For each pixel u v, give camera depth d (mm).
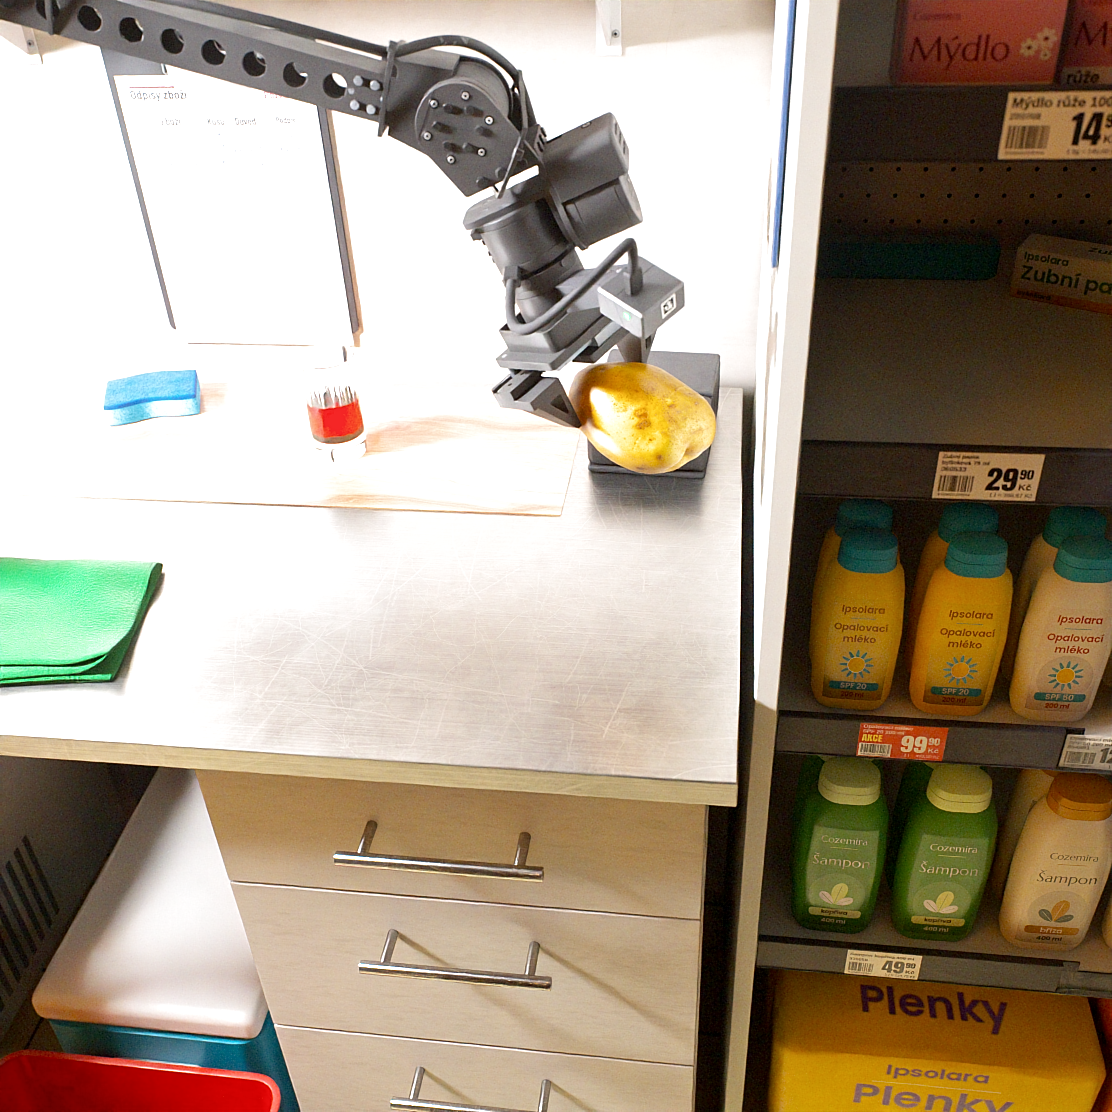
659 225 1231
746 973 1116
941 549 948
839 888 1130
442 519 1125
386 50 762
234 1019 1304
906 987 1256
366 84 782
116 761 909
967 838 1068
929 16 684
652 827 930
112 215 1307
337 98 789
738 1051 1192
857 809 1067
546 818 941
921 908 1130
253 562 1080
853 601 932
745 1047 1186
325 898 1040
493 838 963
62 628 997
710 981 1704
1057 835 1052
